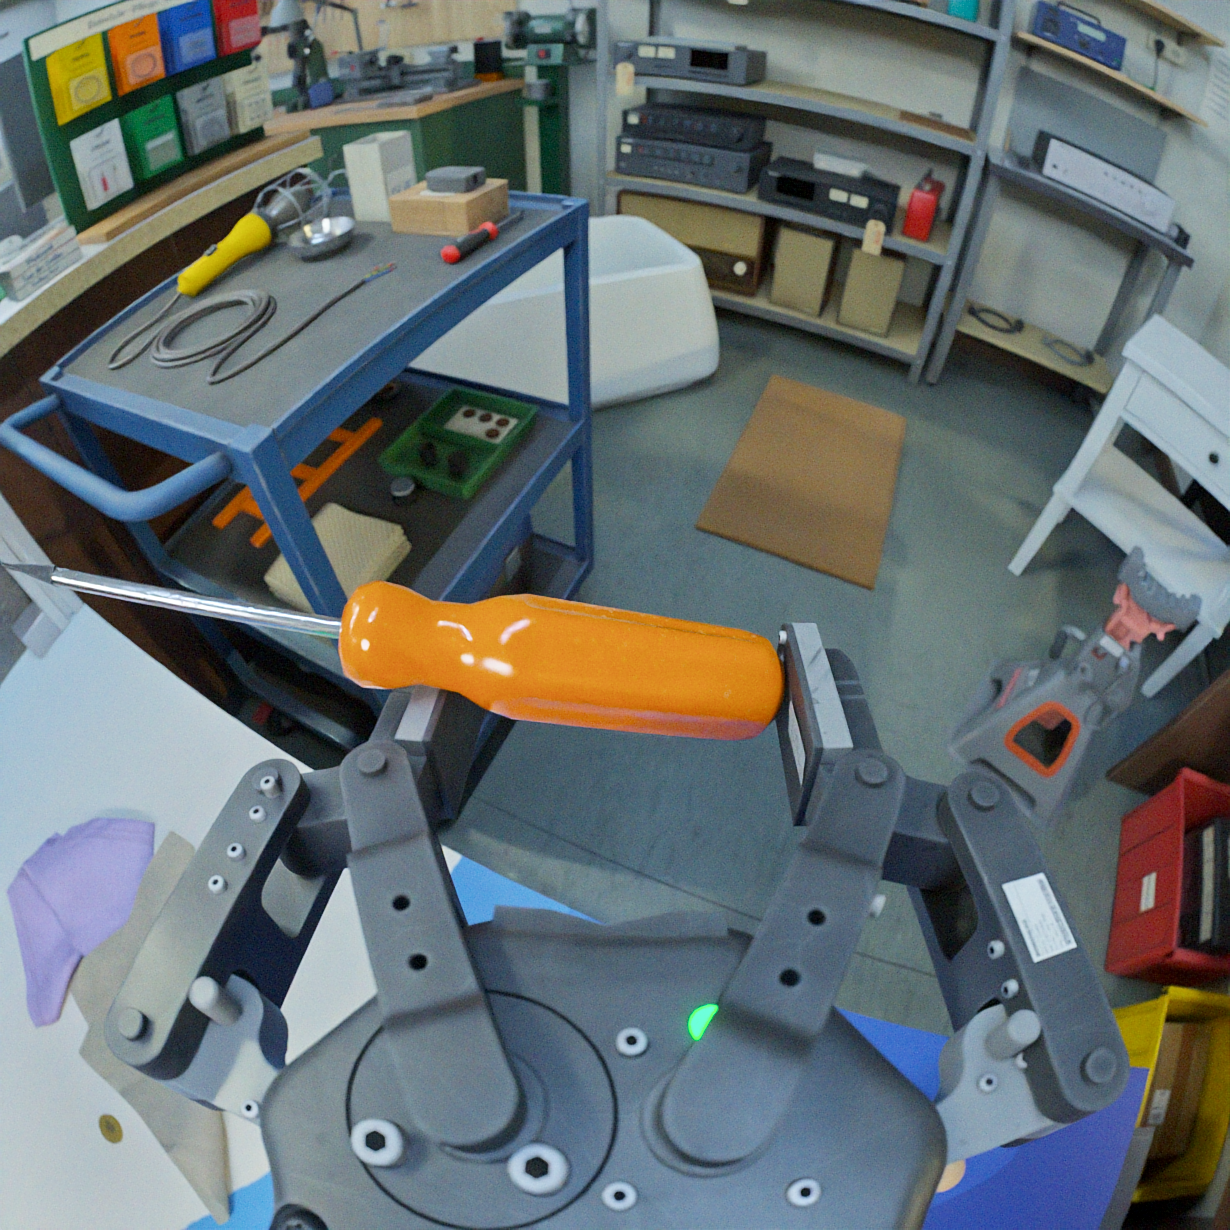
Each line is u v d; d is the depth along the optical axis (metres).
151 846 0.383
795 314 2.009
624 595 1.424
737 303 2.050
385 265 0.623
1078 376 1.701
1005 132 1.456
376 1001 0.067
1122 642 0.881
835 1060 0.059
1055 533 1.587
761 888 1.043
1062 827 1.077
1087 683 0.938
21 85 0.407
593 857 1.078
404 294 0.572
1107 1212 0.205
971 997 0.074
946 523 1.588
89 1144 0.226
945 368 2.084
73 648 0.489
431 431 0.960
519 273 0.656
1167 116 1.046
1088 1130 0.256
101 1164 0.219
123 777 0.417
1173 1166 0.507
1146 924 0.818
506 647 0.107
